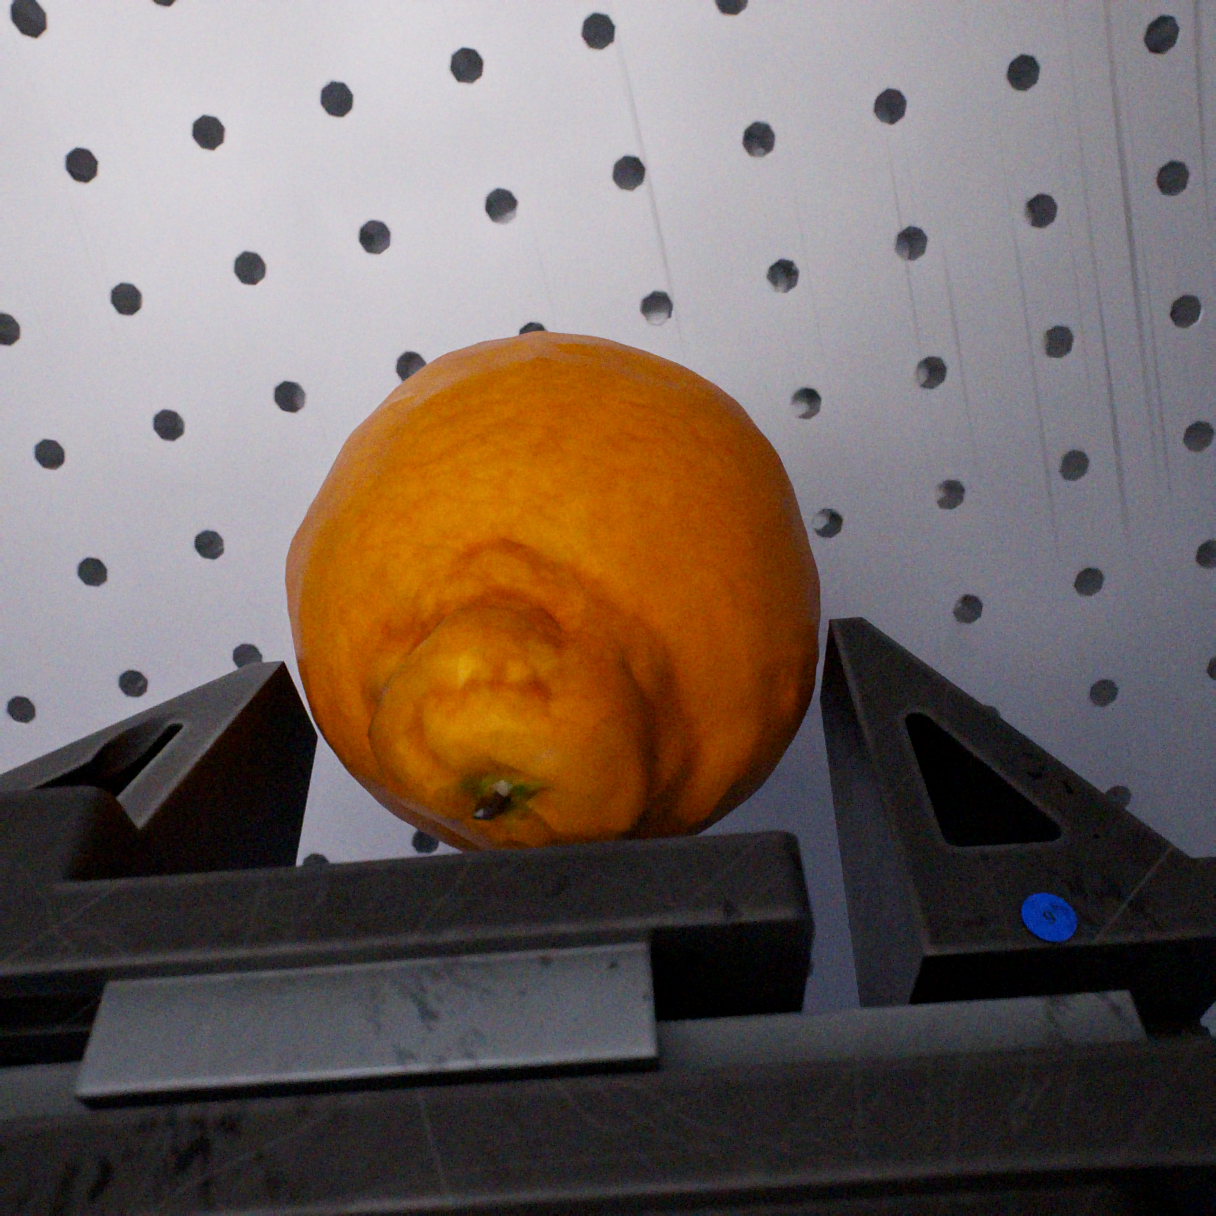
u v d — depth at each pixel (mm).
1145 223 202
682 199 200
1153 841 104
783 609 117
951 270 204
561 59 194
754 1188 62
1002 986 103
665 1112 65
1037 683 224
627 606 104
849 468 212
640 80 195
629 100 196
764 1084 66
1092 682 223
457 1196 63
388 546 107
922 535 216
